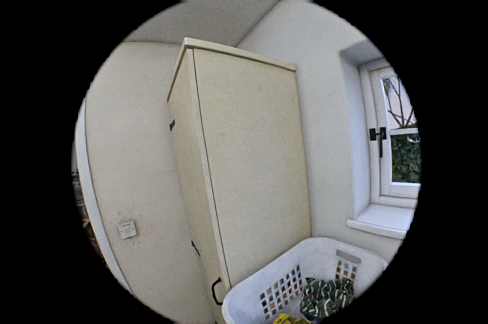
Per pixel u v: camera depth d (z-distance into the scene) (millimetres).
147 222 865
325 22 536
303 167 750
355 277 532
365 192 666
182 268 970
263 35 841
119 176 788
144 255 846
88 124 691
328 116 630
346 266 645
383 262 432
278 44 768
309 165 752
